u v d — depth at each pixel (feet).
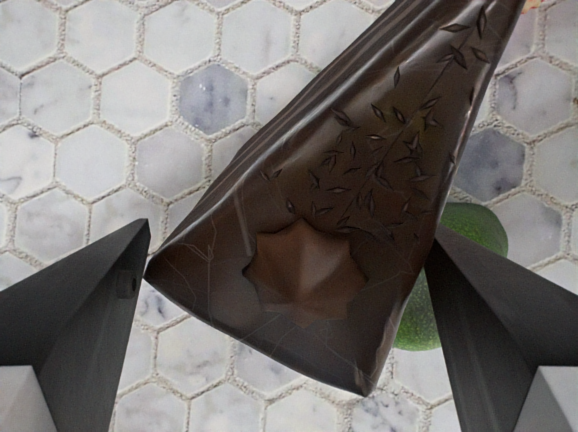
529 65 0.945
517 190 0.941
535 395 0.243
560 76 0.943
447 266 0.363
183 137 0.965
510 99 0.945
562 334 0.266
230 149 0.961
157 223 0.963
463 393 0.335
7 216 0.973
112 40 0.974
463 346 0.333
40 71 0.977
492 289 0.311
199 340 0.956
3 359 0.254
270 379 0.950
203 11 0.969
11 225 0.973
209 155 0.963
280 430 0.947
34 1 0.980
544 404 0.235
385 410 0.941
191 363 0.955
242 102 0.962
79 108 0.973
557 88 0.943
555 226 0.938
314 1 0.962
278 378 0.949
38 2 0.980
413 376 0.941
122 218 0.966
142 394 0.957
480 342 0.305
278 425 0.947
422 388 0.940
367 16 0.958
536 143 0.942
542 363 0.251
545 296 0.304
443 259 0.372
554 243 0.937
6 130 0.977
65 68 0.976
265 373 0.950
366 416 0.942
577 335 0.265
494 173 0.943
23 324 0.276
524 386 0.253
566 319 0.280
